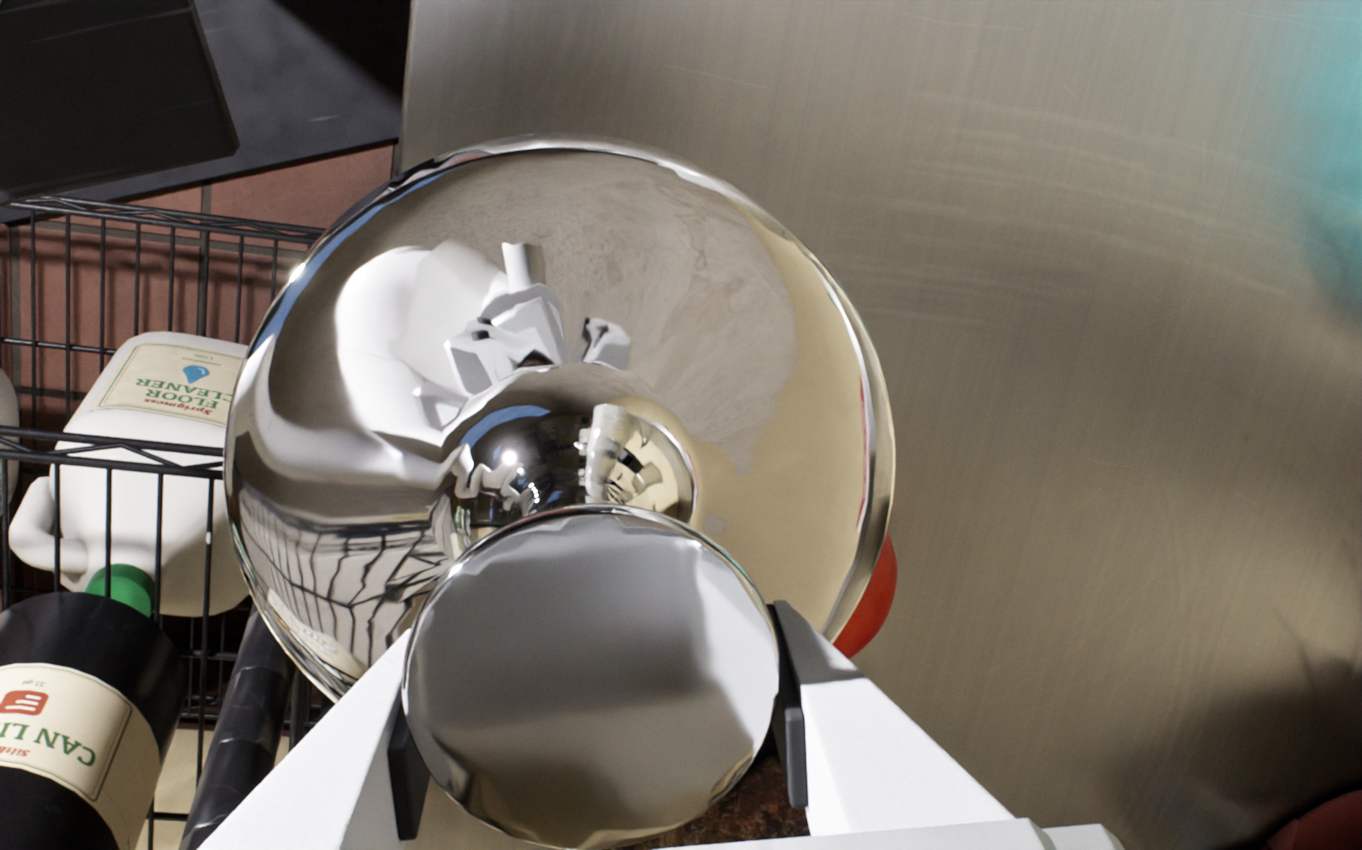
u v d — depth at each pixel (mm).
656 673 163
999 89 395
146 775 722
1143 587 463
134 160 550
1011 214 409
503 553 157
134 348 1119
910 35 387
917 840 102
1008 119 399
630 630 161
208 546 781
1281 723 491
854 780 142
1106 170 407
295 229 1165
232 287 1313
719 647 163
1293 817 507
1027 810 494
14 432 774
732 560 161
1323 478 454
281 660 621
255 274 1310
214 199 1280
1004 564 455
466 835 475
